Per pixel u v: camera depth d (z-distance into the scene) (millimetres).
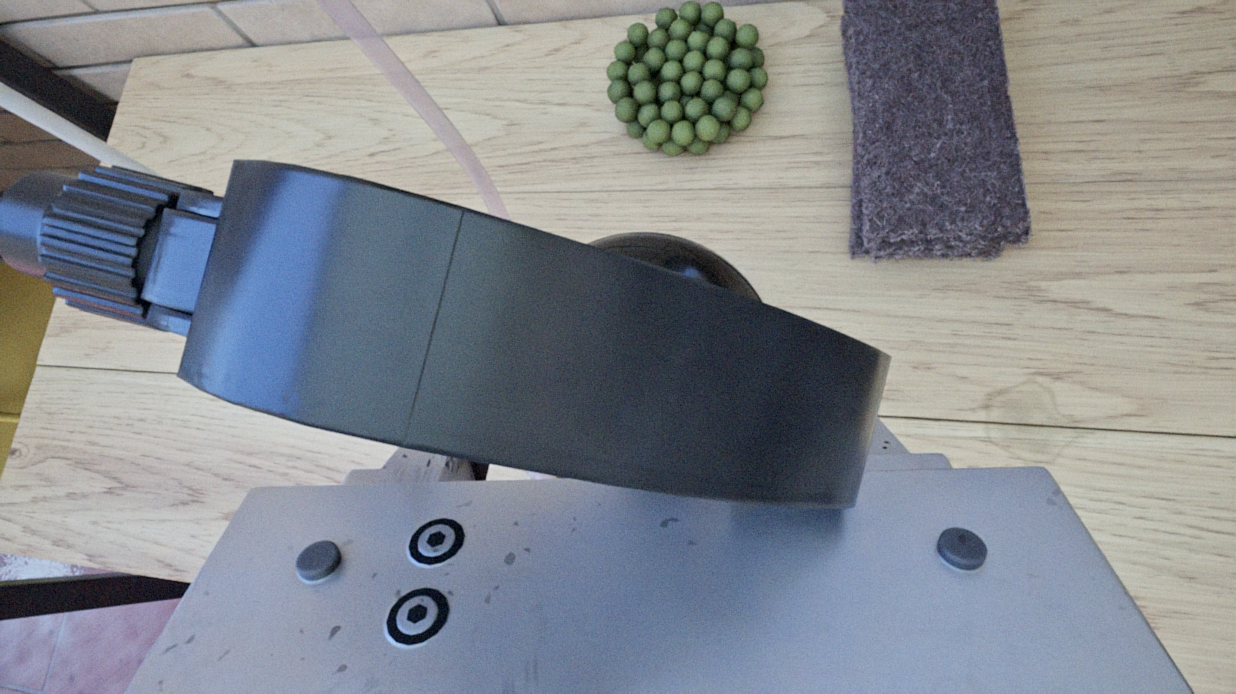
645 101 475
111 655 1175
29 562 1265
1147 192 415
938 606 84
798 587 88
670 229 483
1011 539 91
